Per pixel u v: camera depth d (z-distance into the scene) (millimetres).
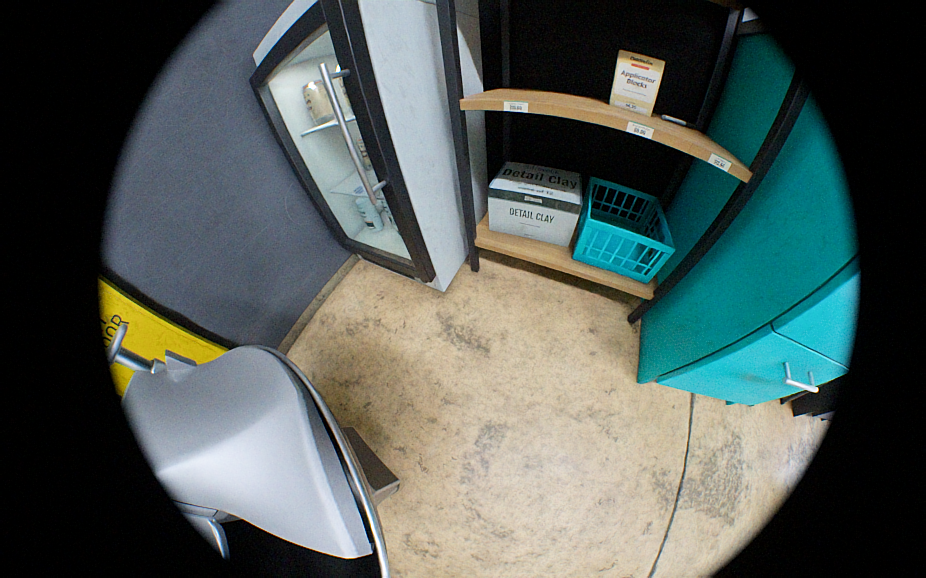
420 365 574
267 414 121
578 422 445
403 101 280
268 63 175
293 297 591
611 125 258
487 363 570
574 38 328
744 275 211
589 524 269
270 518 62
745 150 196
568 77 425
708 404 381
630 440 388
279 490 82
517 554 243
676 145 221
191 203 219
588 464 372
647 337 520
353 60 170
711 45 156
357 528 83
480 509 329
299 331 635
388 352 601
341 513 87
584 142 561
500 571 213
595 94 430
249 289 429
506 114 574
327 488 98
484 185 728
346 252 779
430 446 434
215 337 330
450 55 255
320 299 708
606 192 612
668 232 427
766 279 159
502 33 367
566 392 499
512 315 659
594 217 683
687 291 387
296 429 124
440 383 541
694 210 402
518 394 510
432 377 552
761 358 166
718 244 296
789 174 103
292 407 136
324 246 670
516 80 490
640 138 460
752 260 195
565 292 696
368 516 96
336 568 81
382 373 560
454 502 342
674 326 403
